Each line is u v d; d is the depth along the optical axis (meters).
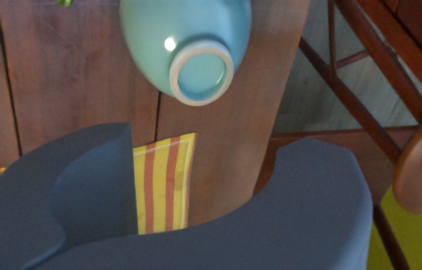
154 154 0.495
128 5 0.357
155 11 0.338
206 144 0.507
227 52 0.341
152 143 0.484
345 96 1.204
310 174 0.115
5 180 0.109
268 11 0.415
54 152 0.125
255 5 0.408
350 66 1.614
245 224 0.093
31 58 0.388
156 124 0.480
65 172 0.113
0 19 0.361
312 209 0.098
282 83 0.476
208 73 0.357
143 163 0.500
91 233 0.131
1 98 0.406
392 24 0.697
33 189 0.105
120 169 0.143
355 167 0.127
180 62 0.334
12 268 0.082
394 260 1.537
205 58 0.347
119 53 0.406
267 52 0.445
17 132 0.441
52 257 0.087
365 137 1.370
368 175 1.503
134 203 0.171
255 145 0.528
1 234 0.091
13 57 0.383
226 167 0.540
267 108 0.494
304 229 0.091
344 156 0.135
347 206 0.100
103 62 0.408
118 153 0.141
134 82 0.430
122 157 0.145
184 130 0.485
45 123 0.435
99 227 0.135
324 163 0.126
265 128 0.513
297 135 1.300
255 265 0.082
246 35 0.367
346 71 1.625
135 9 0.349
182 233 0.090
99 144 0.132
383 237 1.589
